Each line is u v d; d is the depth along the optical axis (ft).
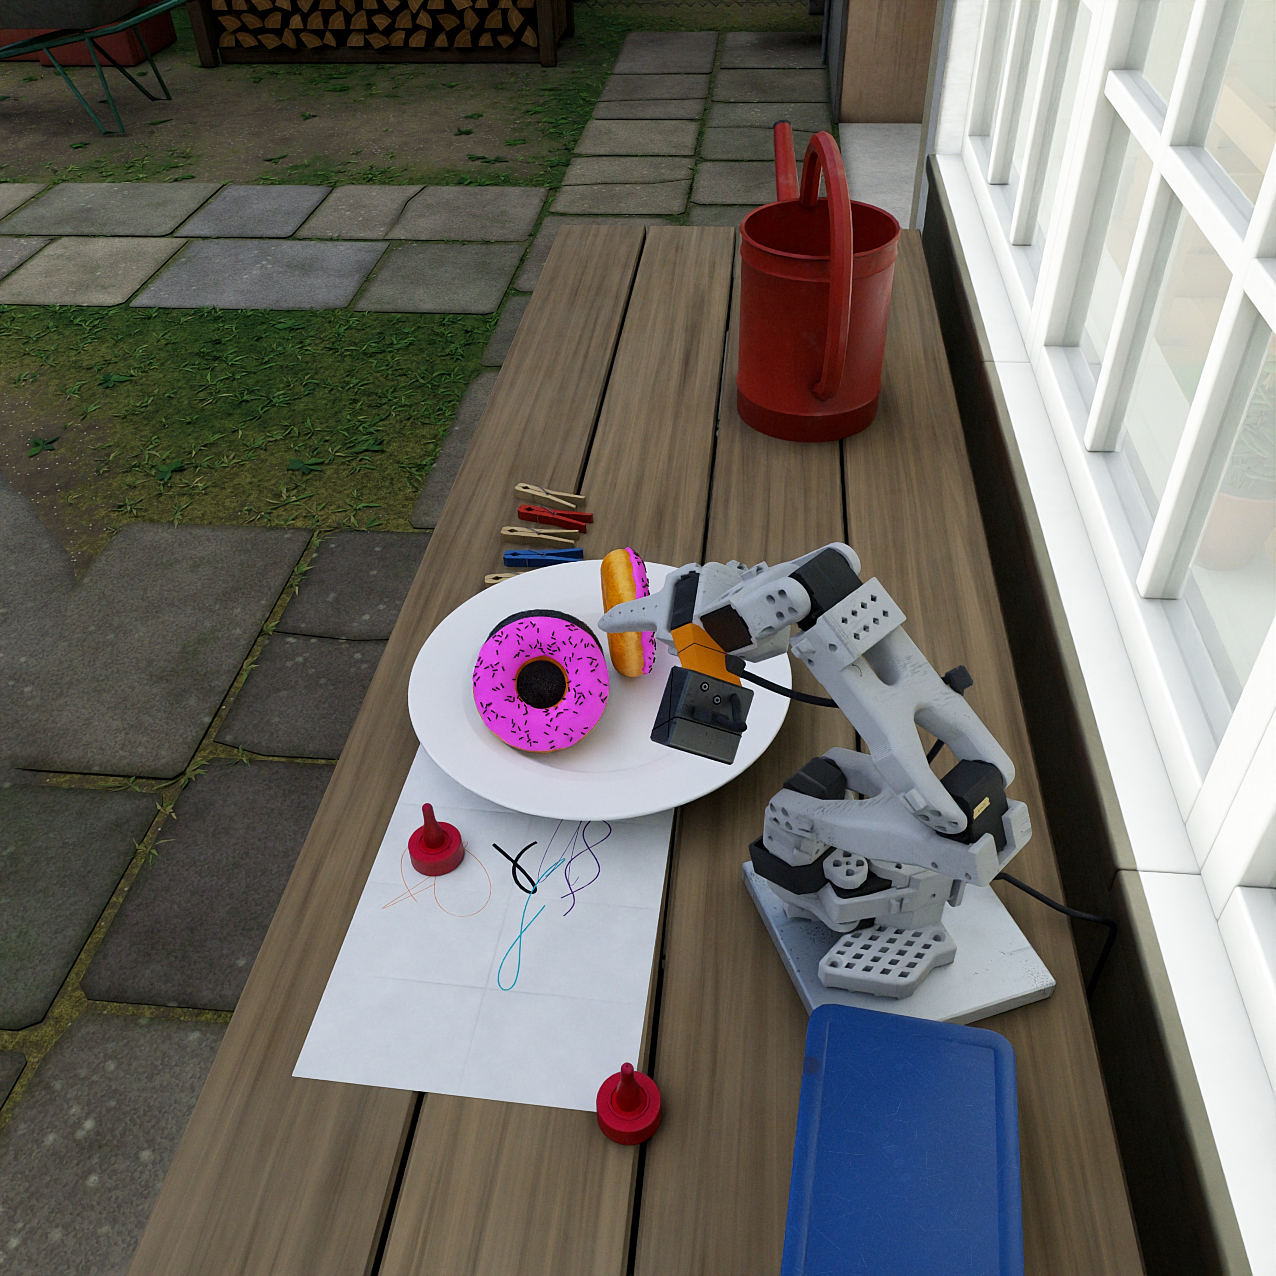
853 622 1.912
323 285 11.791
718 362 4.615
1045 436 3.921
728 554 3.621
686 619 2.135
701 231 5.683
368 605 7.707
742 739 2.824
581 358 4.676
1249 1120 2.087
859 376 4.004
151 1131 4.956
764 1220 2.073
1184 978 2.313
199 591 7.876
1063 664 3.044
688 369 4.577
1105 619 3.174
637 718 3.016
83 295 11.757
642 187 13.724
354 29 18.998
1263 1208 1.969
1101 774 2.738
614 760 2.894
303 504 8.686
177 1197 2.134
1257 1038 2.194
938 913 2.395
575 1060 2.320
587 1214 2.089
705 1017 2.386
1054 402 3.934
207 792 6.458
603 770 2.845
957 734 1.977
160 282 11.953
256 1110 2.260
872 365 4.024
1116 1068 2.565
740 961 2.487
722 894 2.623
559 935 2.550
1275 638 2.196
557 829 2.783
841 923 2.363
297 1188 2.141
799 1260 1.804
